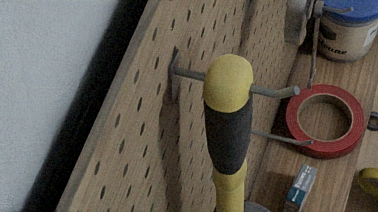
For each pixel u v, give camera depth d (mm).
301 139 1272
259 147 1196
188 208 719
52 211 438
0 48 321
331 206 1246
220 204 619
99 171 414
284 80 1292
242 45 764
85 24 408
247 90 497
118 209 474
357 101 1302
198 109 634
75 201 388
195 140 659
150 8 435
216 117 508
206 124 527
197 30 550
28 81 357
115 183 451
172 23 475
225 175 576
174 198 639
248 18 754
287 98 1334
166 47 479
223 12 624
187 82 565
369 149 1477
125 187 476
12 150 361
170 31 478
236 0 666
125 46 485
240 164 566
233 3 656
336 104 1321
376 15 1253
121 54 482
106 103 409
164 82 498
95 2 413
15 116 354
